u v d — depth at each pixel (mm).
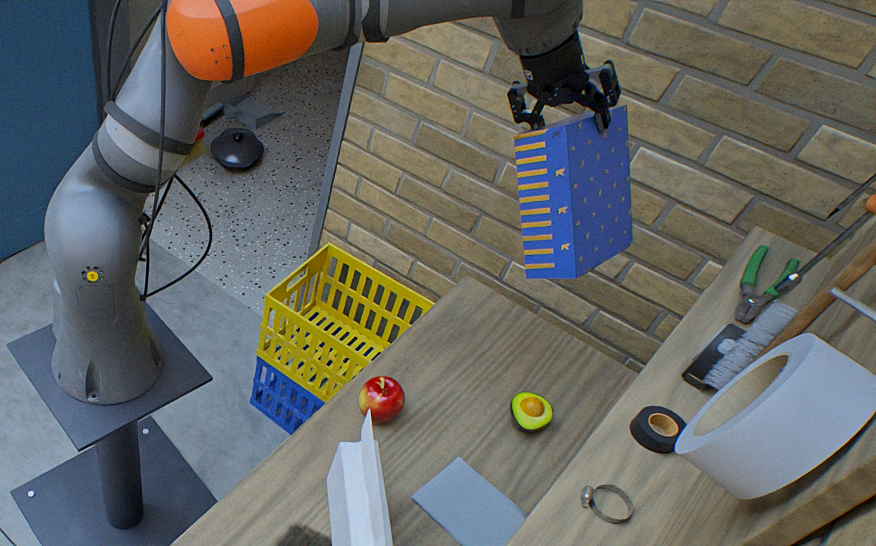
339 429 1272
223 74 913
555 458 1241
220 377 2432
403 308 2061
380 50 1649
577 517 750
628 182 1117
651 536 738
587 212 1042
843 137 1141
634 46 1278
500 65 1469
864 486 415
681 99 1274
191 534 1145
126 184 1109
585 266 1056
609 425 823
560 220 1030
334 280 2154
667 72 1265
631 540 735
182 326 2572
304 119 3388
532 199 1051
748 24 1148
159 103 1012
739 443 470
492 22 1431
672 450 797
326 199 2032
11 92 2321
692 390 856
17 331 2547
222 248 2829
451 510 1171
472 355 1382
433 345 1396
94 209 1156
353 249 2076
